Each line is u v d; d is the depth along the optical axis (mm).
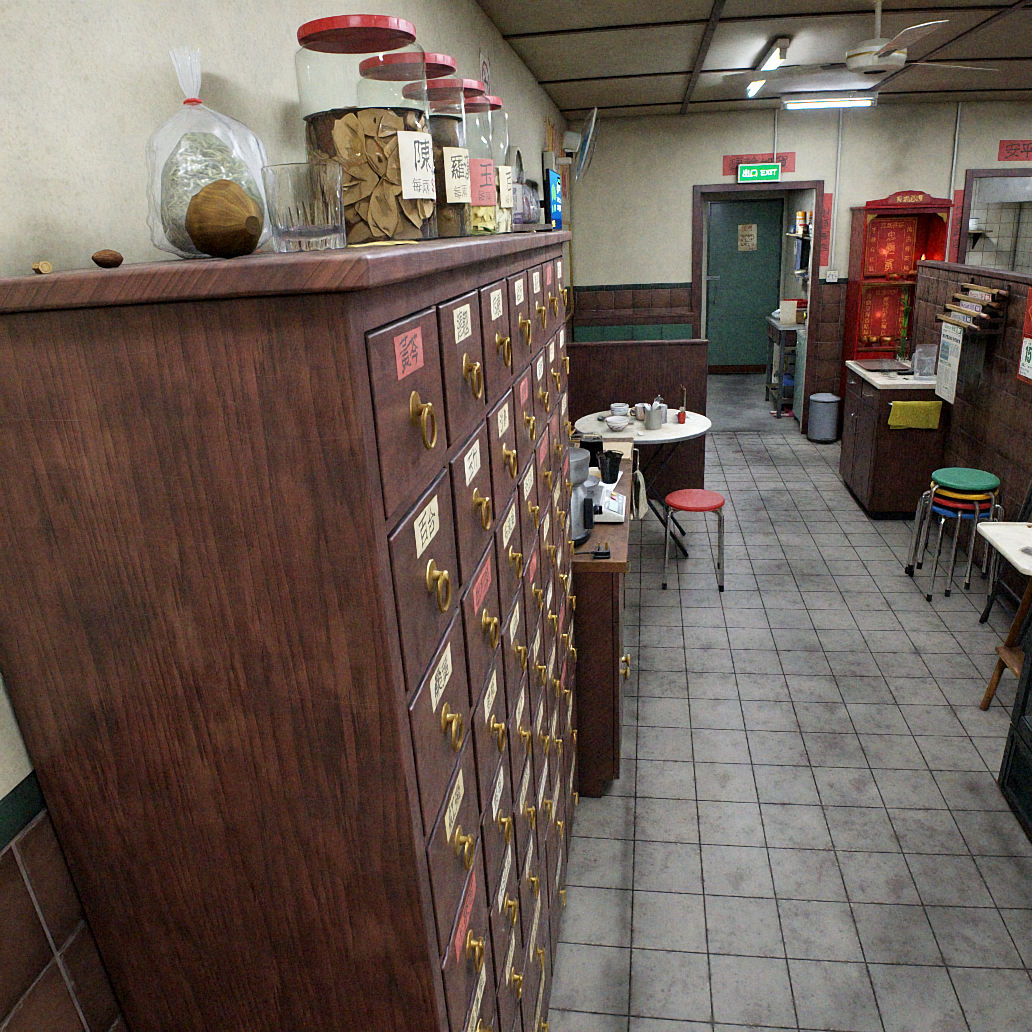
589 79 4406
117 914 823
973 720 2853
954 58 4074
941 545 4001
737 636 3549
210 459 611
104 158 868
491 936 1094
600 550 2309
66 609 685
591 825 2473
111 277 558
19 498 652
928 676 3148
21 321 594
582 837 2425
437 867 793
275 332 566
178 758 727
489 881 1065
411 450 701
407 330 686
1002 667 2816
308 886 760
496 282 1107
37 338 597
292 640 659
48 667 713
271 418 591
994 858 2224
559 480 1911
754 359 9392
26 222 756
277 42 1279
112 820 772
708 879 2236
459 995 888
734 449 6402
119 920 827
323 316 557
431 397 765
